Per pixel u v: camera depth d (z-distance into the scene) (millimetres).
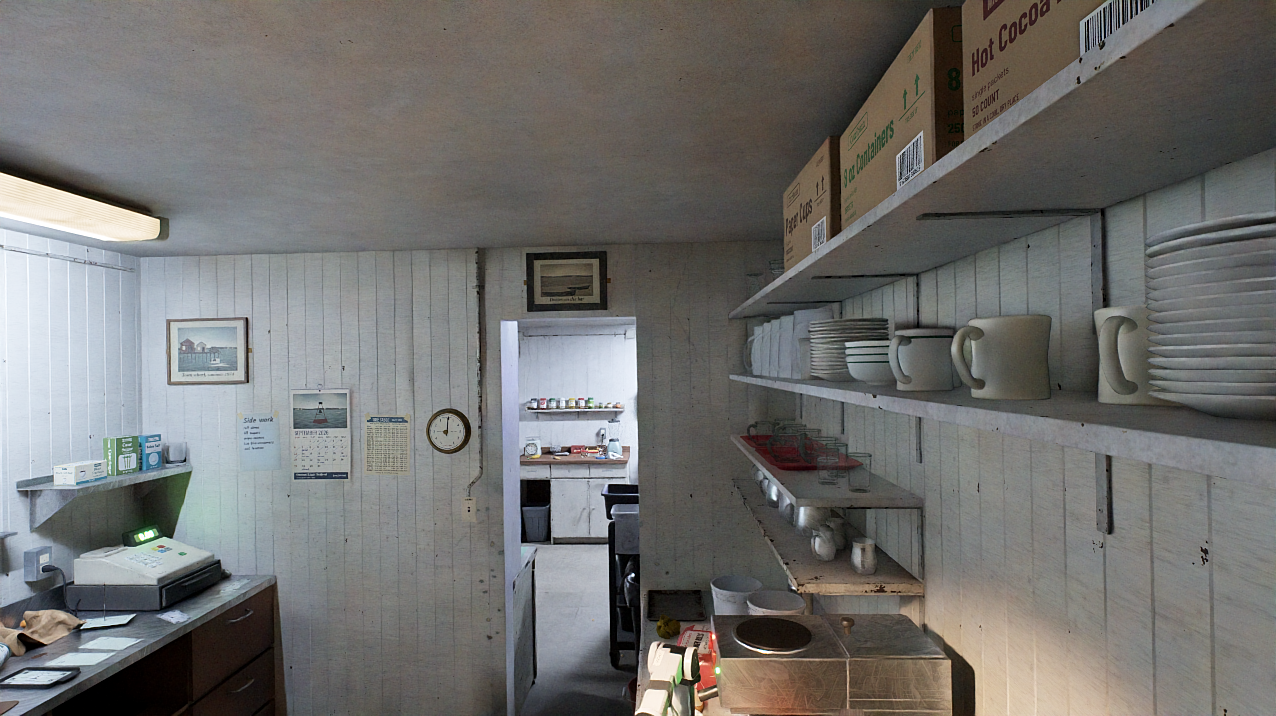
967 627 1273
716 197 2116
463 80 1224
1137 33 413
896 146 887
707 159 1721
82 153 1590
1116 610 853
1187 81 468
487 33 1053
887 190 929
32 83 1205
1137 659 817
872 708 1199
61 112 1340
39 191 1729
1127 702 836
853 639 1275
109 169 1718
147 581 2556
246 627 2775
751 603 2160
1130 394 625
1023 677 1078
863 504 1486
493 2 964
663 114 1407
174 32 1033
